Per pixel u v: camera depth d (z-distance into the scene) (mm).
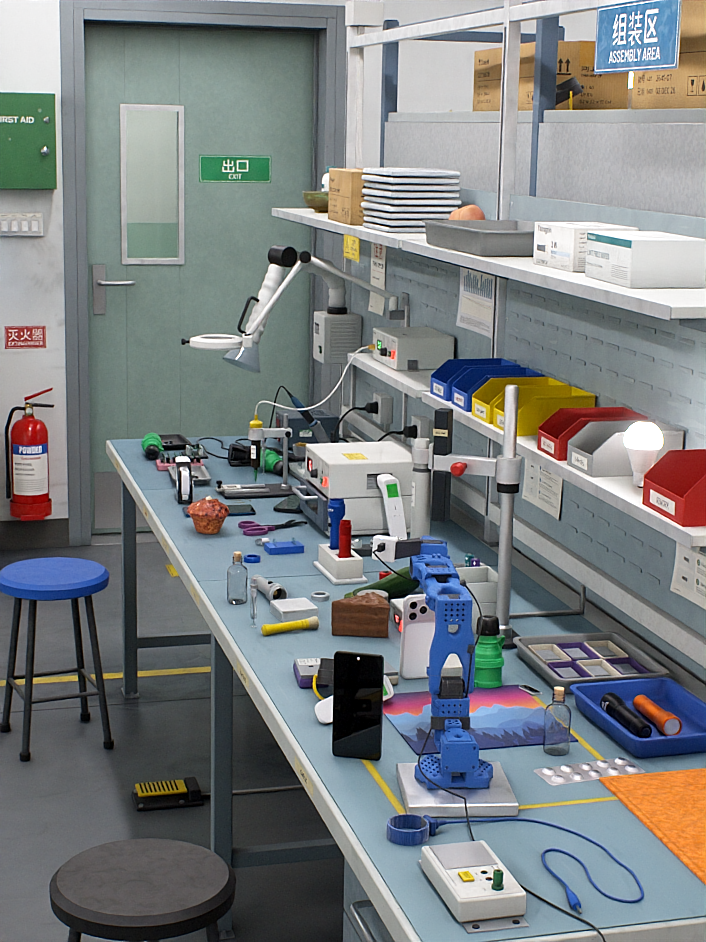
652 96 3327
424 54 6540
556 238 2793
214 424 6789
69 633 5451
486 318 3654
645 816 2191
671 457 2494
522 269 2769
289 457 4428
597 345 3067
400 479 3668
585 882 2004
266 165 6622
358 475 3639
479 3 6556
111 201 6488
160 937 2503
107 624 5557
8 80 6140
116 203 6495
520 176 3692
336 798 2239
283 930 3466
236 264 6674
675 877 2022
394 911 1927
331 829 2214
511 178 3482
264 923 3495
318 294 6697
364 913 2286
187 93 6479
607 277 2562
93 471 6695
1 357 6347
